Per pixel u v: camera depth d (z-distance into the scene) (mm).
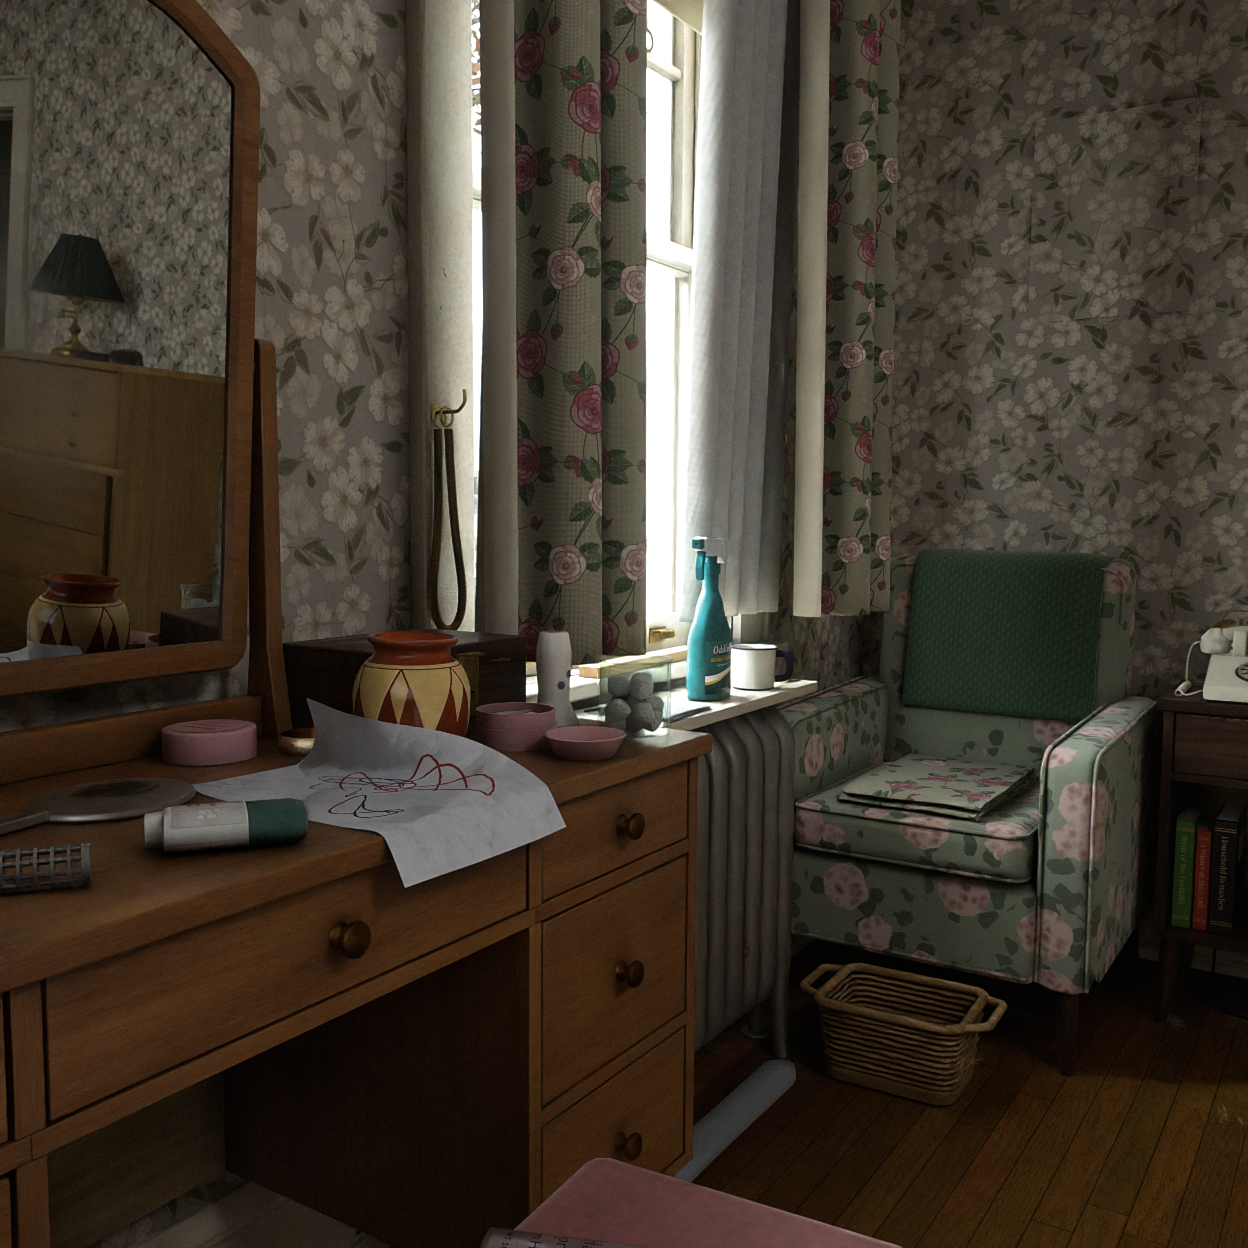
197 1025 795
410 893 964
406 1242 1216
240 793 1049
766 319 2256
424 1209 1199
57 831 923
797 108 2271
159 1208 1344
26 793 1046
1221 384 2561
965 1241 1643
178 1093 1307
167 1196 1302
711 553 1970
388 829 929
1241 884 2403
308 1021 877
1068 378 2727
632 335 1540
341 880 898
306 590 1474
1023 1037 2285
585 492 1468
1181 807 2450
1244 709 2222
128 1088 756
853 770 2641
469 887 1026
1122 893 2278
